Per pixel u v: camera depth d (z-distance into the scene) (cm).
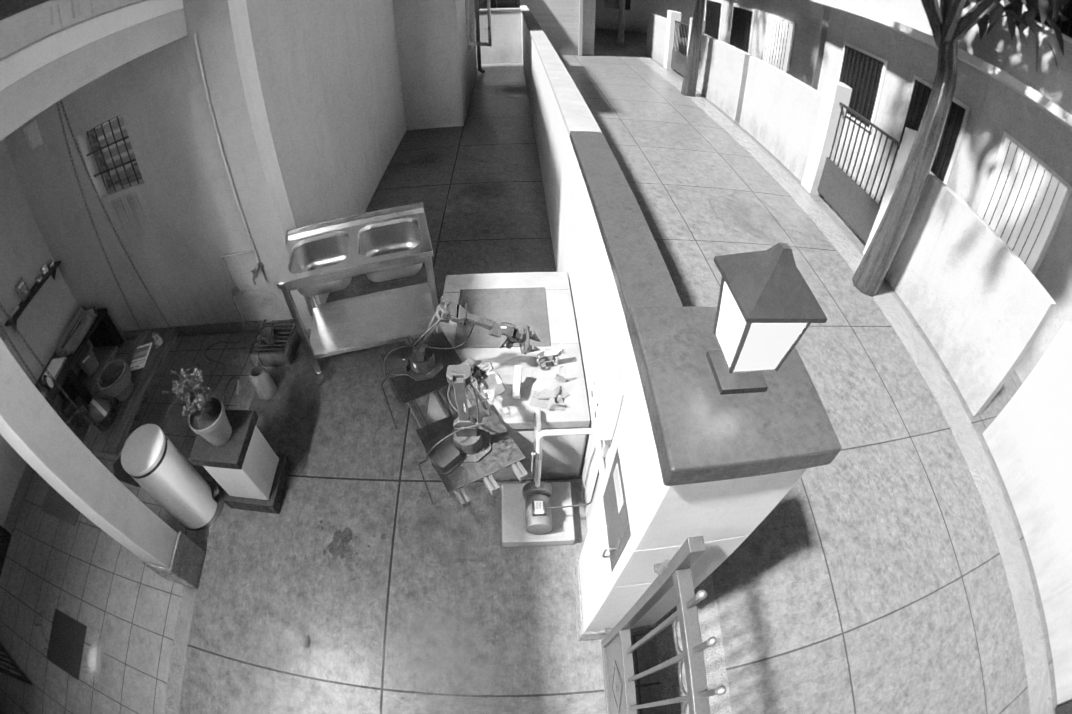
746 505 95.2
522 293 299.7
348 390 321.0
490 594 224.6
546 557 238.8
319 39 317.9
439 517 256.2
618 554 127.8
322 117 352.7
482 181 535.0
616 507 132.9
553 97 354.2
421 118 668.1
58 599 179.7
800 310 68.5
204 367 338.0
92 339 347.7
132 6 128.9
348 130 422.0
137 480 195.2
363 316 344.8
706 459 77.1
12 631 144.0
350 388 322.2
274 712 168.3
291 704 173.4
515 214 478.3
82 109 197.9
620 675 159.9
